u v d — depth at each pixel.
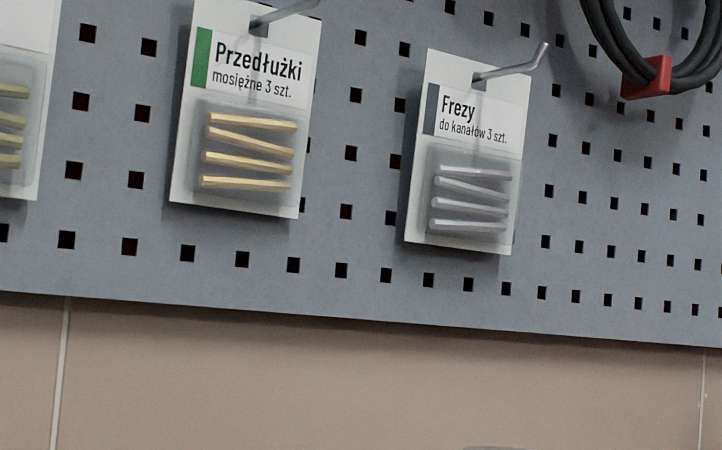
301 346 0.760
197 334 0.712
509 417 0.879
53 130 0.639
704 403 1.030
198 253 0.695
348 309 0.765
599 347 0.943
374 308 0.779
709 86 1.037
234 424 0.728
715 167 1.017
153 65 0.677
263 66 0.707
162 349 0.697
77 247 0.647
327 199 0.755
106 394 0.674
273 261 0.728
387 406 0.805
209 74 0.685
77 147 0.647
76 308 0.663
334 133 0.758
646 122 0.958
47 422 0.652
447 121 0.796
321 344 0.770
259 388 0.739
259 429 0.739
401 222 0.794
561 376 0.915
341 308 0.761
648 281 0.958
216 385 0.720
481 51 0.841
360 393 0.790
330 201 0.756
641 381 0.976
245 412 0.733
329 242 0.756
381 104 0.783
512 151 0.836
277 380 0.748
